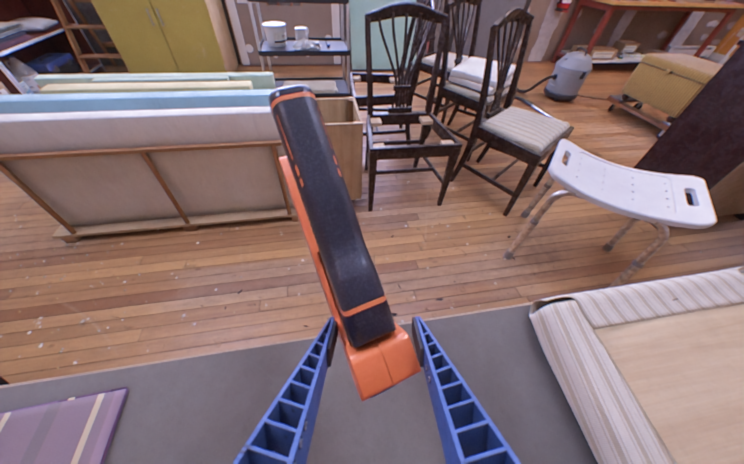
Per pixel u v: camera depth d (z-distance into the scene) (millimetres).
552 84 3022
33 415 294
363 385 140
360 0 3215
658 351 327
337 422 305
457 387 114
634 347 329
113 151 1155
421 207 1760
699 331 346
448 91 2003
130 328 1156
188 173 1327
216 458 280
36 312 1188
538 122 1577
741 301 378
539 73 3778
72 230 1408
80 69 2983
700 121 1461
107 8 2490
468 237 1594
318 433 298
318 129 150
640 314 359
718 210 1641
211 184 1401
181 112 1119
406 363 146
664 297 377
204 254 1437
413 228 1628
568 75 2871
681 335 342
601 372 305
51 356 1070
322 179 147
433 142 2344
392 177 1972
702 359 322
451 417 103
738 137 1334
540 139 1459
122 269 1354
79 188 1290
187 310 1221
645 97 2583
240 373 335
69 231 1405
